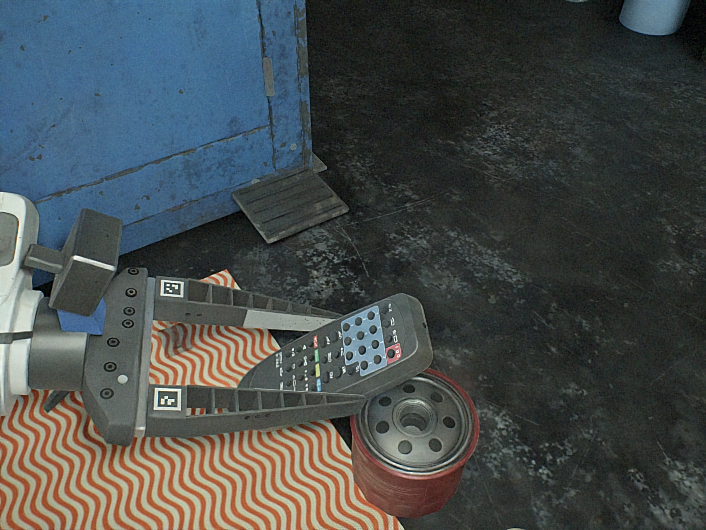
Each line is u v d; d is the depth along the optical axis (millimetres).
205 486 536
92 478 540
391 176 847
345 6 1234
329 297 692
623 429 579
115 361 372
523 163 870
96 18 530
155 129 623
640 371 625
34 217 386
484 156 881
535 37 1144
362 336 435
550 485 540
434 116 954
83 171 609
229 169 709
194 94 623
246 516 518
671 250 748
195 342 645
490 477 545
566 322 669
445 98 991
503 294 697
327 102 980
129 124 605
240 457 555
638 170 860
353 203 807
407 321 420
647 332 660
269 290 699
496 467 552
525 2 1253
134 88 586
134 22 549
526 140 910
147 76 585
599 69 1061
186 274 715
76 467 548
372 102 981
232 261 731
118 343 382
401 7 1232
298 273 718
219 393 389
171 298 426
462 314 676
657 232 771
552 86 1020
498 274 719
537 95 999
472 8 1231
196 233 764
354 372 423
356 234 765
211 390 383
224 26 596
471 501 530
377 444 475
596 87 1018
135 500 527
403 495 481
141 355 393
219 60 615
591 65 1070
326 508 523
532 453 561
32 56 521
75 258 316
